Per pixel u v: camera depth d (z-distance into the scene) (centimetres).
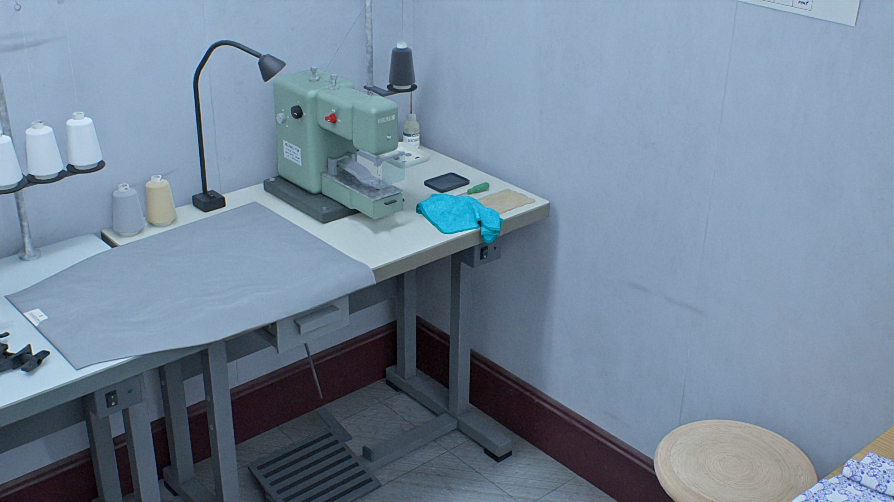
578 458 279.4
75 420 243.9
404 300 298.7
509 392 294.4
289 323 215.1
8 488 248.5
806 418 220.4
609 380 263.7
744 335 226.7
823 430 218.0
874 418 207.7
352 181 243.3
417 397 307.7
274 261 225.2
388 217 247.1
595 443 272.4
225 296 211.2
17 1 211.9
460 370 288.7
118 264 223.1
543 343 279.3
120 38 229.1
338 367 307.4
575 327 267.7
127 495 271.9
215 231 238.2
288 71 261.3
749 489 200.5
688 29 214.9
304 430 297.8
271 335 216.3
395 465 284.3
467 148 280.1
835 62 192.2
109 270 220.6
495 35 259.2
